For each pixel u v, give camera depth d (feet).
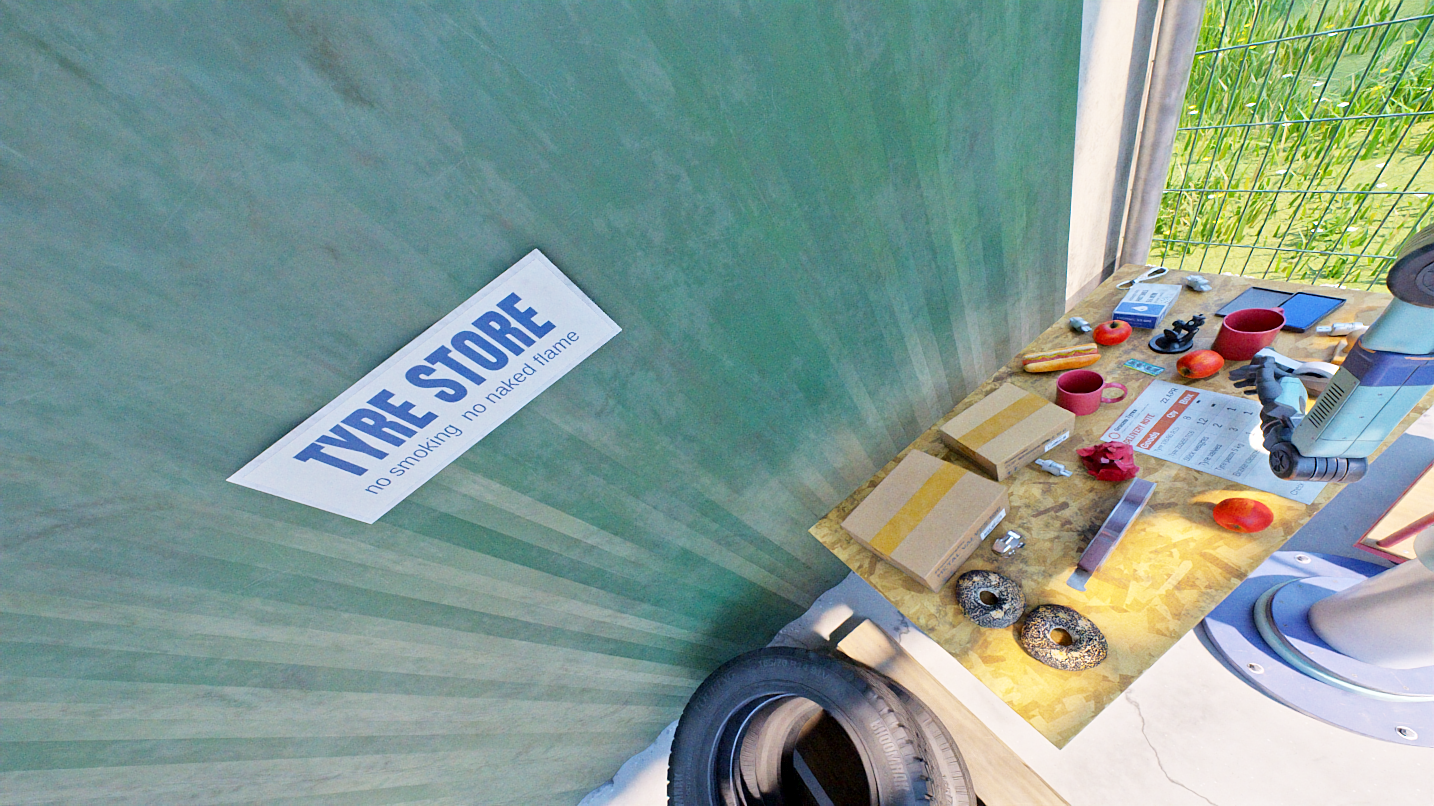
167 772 2.440
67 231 1.330
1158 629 2.395
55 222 1.312
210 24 1.280
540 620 3.322
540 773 4.556
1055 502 3.006
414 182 1.676
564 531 2.963
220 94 1.333
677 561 3.703
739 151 2.200
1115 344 3.484
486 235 1.875
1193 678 3.844
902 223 2.980
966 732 3.946
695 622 4.388
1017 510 3.081
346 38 1.399
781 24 1.961
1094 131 3.834
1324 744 3.341
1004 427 3.170
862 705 3.121
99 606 1.880
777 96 2.124
